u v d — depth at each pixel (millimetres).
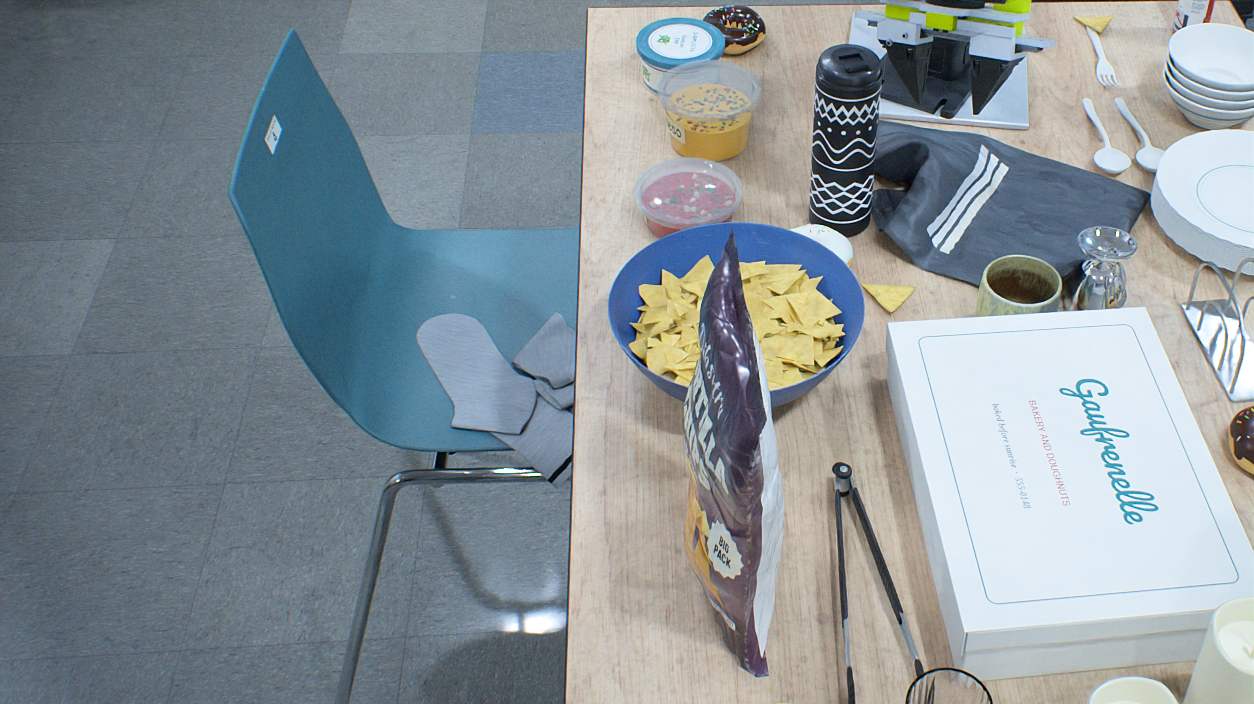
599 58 1942
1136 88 1954
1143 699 1161
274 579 2199
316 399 2476
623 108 1859
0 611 2132
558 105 3153
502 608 2181
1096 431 1378
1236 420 1463
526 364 1912
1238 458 1440
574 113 3134
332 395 1761
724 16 1980
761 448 1114
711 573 1207
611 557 1331
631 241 1665
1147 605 1231
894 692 1241
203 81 3153
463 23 3378
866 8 2072
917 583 1327
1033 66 1981
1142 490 1326
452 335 1957
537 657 2120
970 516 1293
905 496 1403
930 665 1263
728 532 1168
